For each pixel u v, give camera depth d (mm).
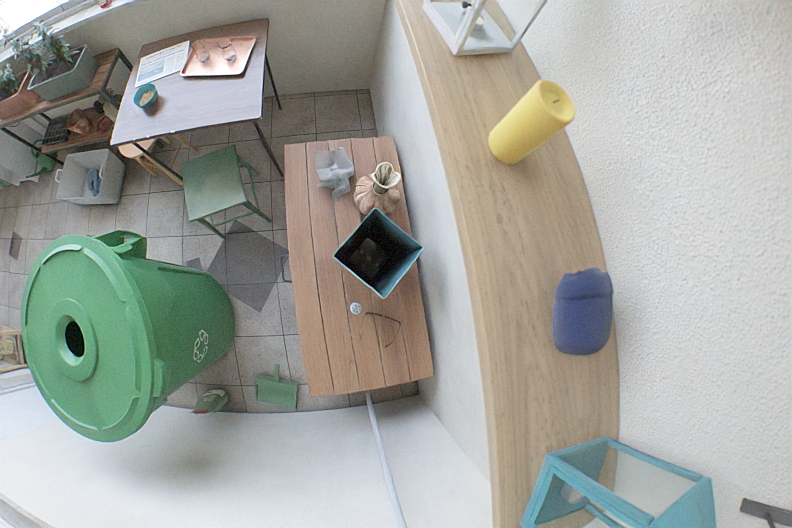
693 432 87
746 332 77
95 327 461
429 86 321
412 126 1057
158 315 607
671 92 169
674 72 160
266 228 1470
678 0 131
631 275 229
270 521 360
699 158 147
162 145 1529
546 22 329
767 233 77
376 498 480
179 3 932
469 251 256
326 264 1008
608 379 211
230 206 1084
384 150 1212
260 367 1183
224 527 298
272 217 1499
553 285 250
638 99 211
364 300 977
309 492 509
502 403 199
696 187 152
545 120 213
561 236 273
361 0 1185
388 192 987
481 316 233
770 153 75
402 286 1014
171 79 932
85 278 503
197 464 559
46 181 1263
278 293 1354
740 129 102
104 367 424
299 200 1083
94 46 915
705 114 135
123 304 511
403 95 1128
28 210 1141
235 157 1161
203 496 401
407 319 968
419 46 345
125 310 506
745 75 88
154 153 1517
